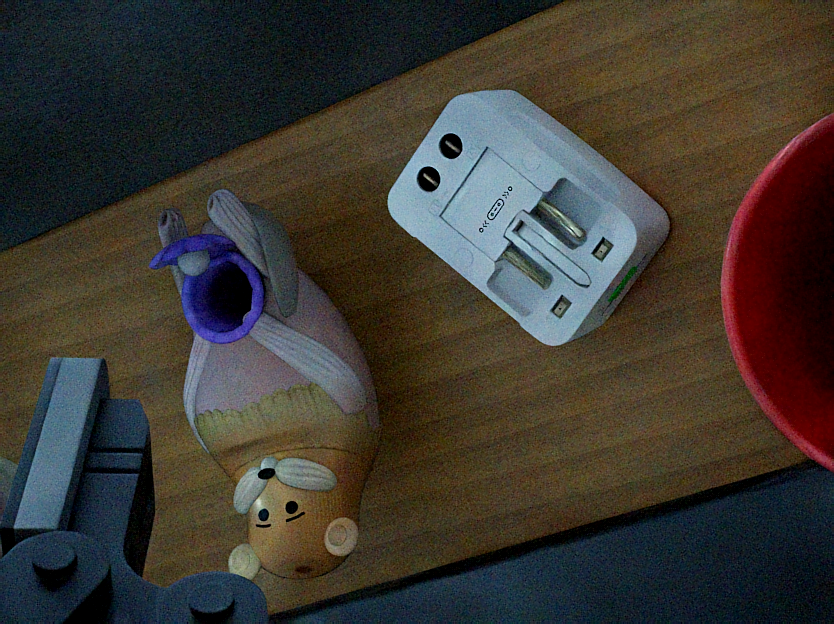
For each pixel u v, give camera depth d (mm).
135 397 727
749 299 549
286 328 644
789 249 572
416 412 686
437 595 666
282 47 784
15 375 745
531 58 655
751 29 627
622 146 647
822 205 583
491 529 682
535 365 668
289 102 857
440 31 846
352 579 704
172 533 729
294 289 643
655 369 653
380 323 687
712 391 647
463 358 677
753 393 543
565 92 652
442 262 676
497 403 675
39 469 240
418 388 685
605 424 662
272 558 645
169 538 729
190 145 886
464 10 828
